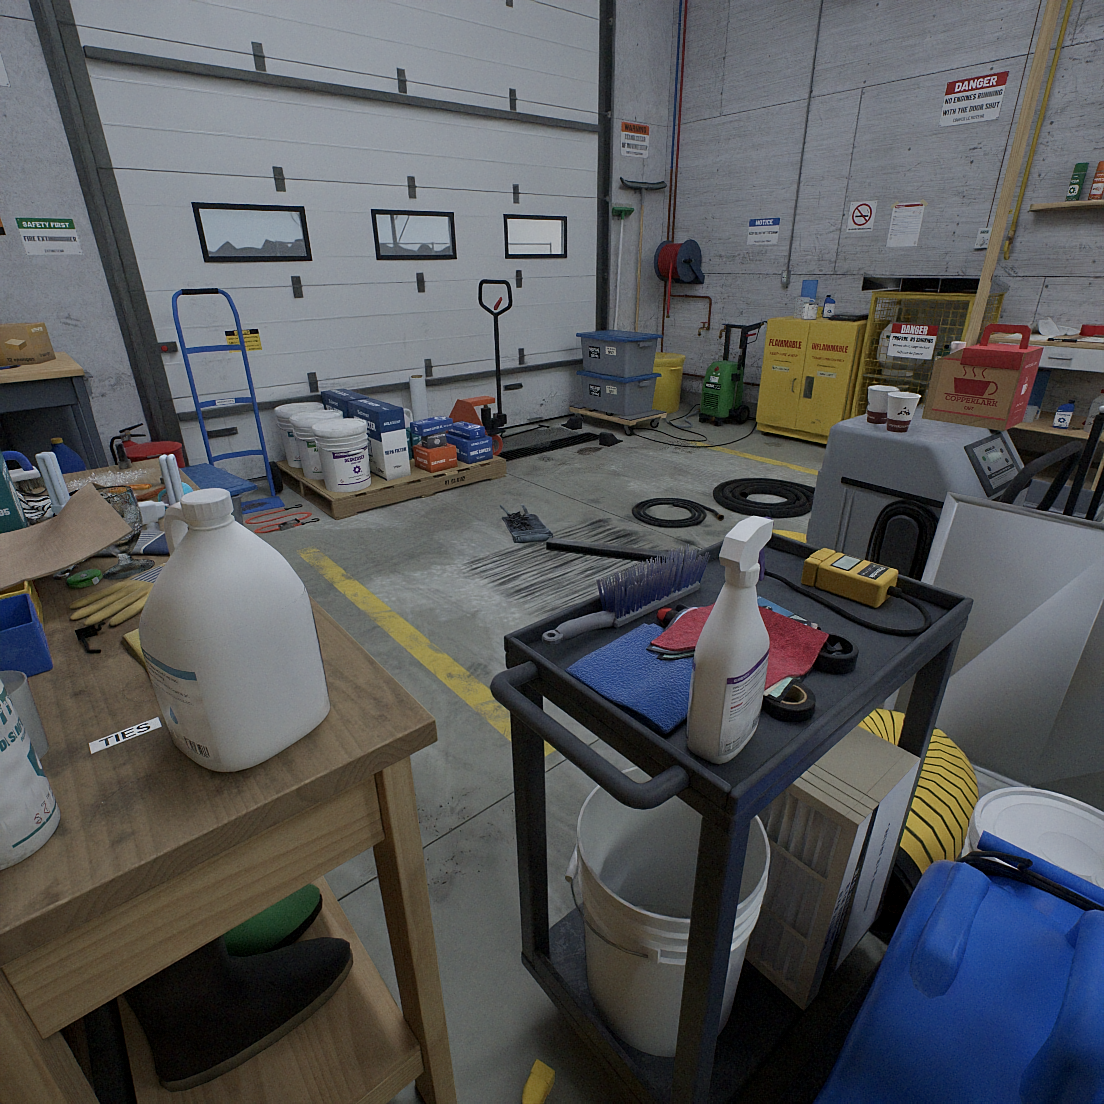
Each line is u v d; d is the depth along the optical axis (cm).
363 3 389.2
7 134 313.7
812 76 471.5
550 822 168.3
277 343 417.0
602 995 105.8
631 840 119.7
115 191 341.8
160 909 65.7
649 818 118.5
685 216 587.9
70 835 61.1
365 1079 97.3
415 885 85.8
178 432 396.0
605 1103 112.2
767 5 483.8
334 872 155.3
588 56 498.0
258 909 73.6
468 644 246.8
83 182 336.5
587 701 79.1
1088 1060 65.2
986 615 176.0
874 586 101.1
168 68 338.1
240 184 377.1
